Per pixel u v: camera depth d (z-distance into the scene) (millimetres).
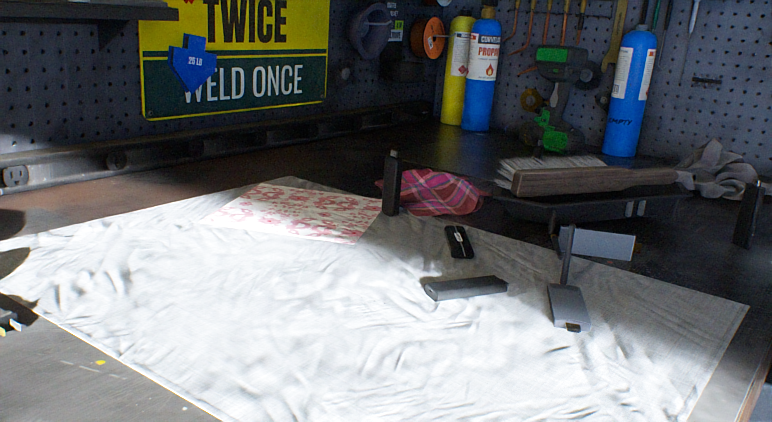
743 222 975
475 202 1029
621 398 572
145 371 557
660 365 631
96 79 1063
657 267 877
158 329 624
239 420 503
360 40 1478
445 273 800
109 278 721
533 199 1062
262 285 730
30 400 512
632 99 1496
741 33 1421
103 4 921
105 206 945
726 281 849
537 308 727
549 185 984
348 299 712
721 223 1088
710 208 1169
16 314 607
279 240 864
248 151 1300
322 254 828
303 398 535
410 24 1704
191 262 777
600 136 1631
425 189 1102
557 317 688
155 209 945
